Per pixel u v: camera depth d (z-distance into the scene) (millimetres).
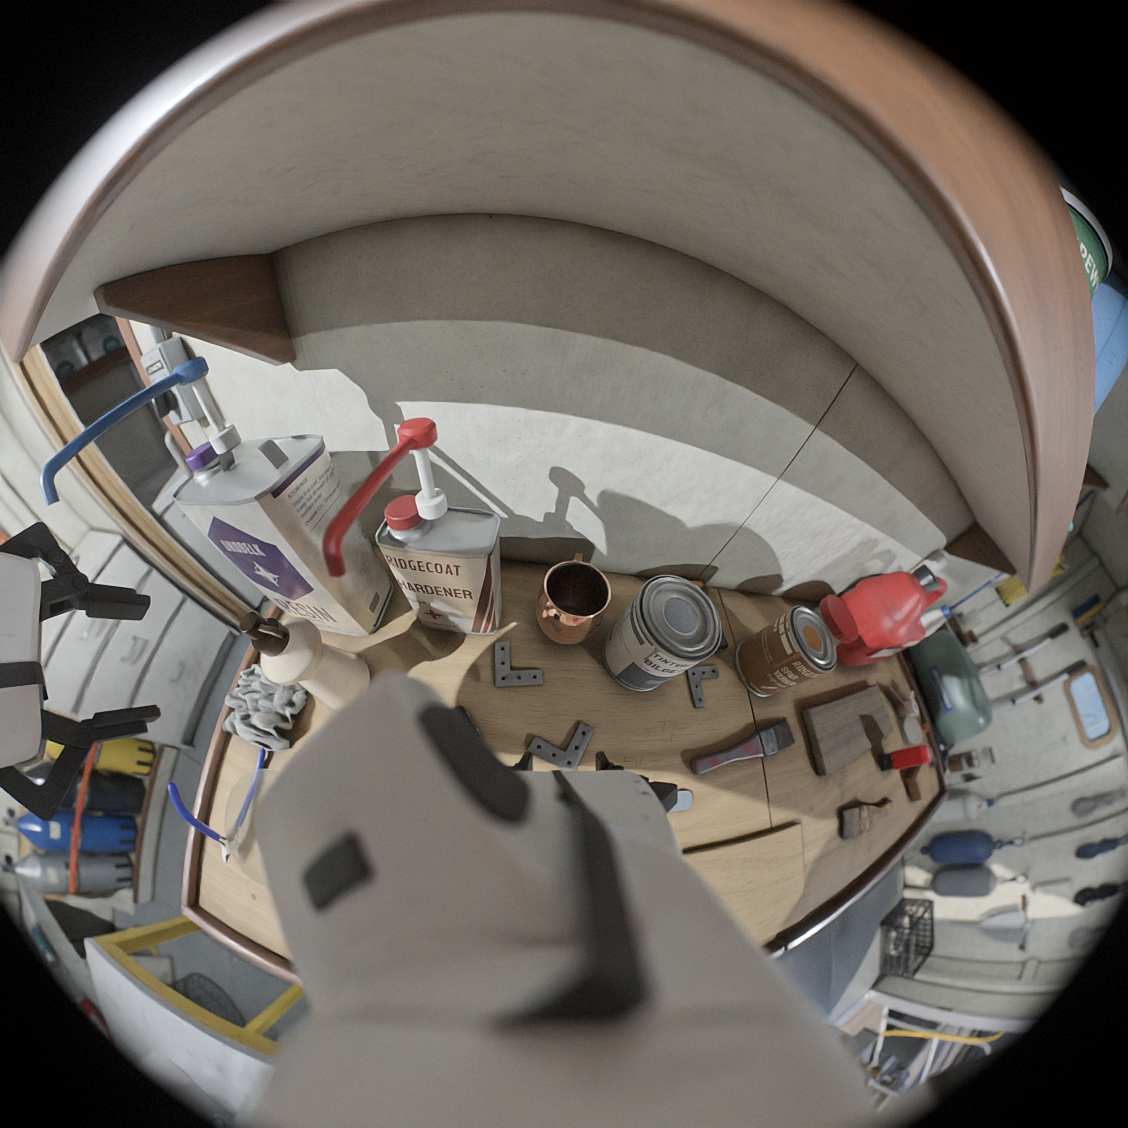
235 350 98
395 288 135
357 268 112
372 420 235
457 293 148
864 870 166
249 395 172
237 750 174
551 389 223
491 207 87
